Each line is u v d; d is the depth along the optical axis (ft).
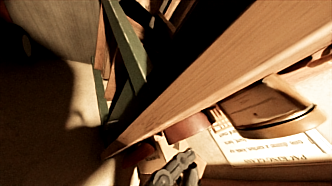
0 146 1.017
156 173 0.278
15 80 1.412
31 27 1.492
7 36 1.173
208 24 0.262
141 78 0.523
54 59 1.994
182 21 1.110
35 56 1.786
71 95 1.810
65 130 1.466
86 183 1.284
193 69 0.205
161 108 0.292
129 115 0.715
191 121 0.579
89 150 1.512
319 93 0.906
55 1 1.383
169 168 0.308
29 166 1.070
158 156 1.114
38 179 1.060
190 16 0.301
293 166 1.046
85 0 1.517
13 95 1.310
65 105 1.655
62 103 1.643
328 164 0.881
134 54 0.582
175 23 2.204
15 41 1.230
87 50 2.206
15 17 1.327
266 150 1.196
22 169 1.028
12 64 1.493
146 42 1.862
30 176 1.036
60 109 1.577
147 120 0.356
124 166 0.817
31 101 1.400
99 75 2.143
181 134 0.574
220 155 1.626
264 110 0.355
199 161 1.267
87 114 1.798
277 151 1.125
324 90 0.885
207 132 1.776
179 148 1.299
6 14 1.253
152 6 1.431
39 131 1.282
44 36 1.660
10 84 1.351
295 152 1.024
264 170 1.227
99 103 1.765
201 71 0.192
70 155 1.344
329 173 0.877
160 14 1.516
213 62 0.174
